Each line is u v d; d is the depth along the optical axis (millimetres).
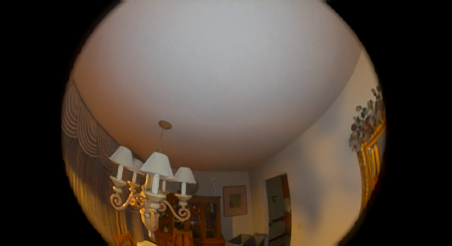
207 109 660
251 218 1810
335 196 339
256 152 1378
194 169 2254
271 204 2059
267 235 1116
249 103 625
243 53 364
